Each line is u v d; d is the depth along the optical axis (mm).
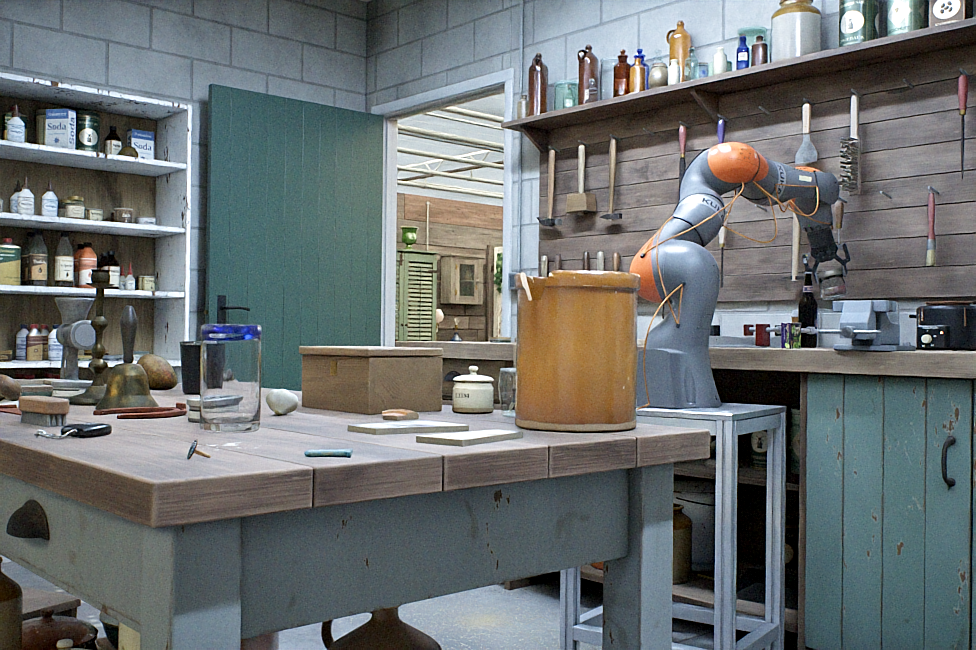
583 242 4125
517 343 1370
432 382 1642
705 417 2413
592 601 3389
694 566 3325
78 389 1800
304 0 5088
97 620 3097
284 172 4828
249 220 4706
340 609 1032
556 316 1307
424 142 10412
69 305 2191
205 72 4726
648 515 1334
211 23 4744
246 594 959
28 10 4188
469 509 1150
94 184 4364
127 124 4462
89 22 4358
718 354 2820
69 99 4158
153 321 4546
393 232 5314
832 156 3298
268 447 1098
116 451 1042
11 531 1152
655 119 3852
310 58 5114
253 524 964
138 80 4506
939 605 2380
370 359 1558
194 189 4689
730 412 2436
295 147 4867
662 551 1355
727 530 2377
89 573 1044
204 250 4725
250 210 4709
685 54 3684
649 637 1337
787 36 3253
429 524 1111
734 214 3579
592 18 4134
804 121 3319
